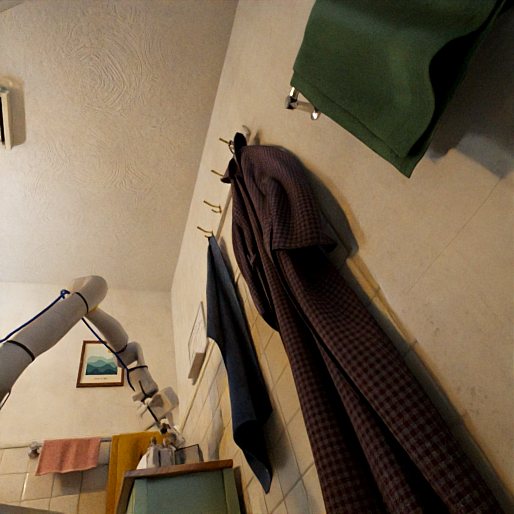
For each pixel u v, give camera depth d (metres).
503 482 0.390
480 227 0.443
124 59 1.671
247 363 1.075
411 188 0.554
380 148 0.497
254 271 0.885
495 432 0.403
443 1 0.427
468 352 0.442
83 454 1.577
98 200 2.068
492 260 0.425
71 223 2.118
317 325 0.593
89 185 2.002
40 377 1.862
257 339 1.052
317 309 0.605
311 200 0.747
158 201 2.158
